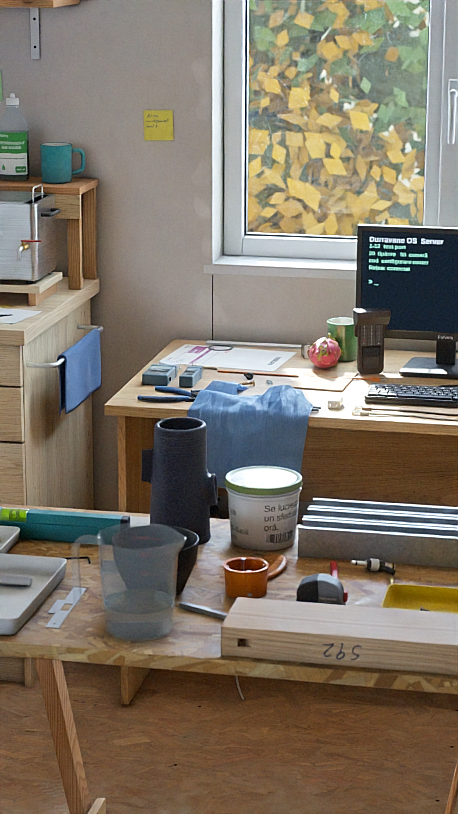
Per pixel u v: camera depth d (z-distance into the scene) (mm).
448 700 4466
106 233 4825
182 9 4640
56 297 4614
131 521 3240
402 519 3127
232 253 4898
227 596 2890
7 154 4718
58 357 4403
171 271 4815
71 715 3304
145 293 4844
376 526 3081
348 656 2621
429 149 4726
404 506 3180
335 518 3104
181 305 4832
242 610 2709
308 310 4766
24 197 4533
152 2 4651
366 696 4487
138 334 4876
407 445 4695
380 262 4475
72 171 4731
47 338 4500
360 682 2610
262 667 2635
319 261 4823
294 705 4435
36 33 4726
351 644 2615
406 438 4691
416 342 4729
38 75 4757
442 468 4691
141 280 4837
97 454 4983
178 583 2869
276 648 2640
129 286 4848
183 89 4690
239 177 4844
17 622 2725
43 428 4508
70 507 4778
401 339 4735
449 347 4517
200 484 3107
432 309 4477
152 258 4816
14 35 4744
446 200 4727
